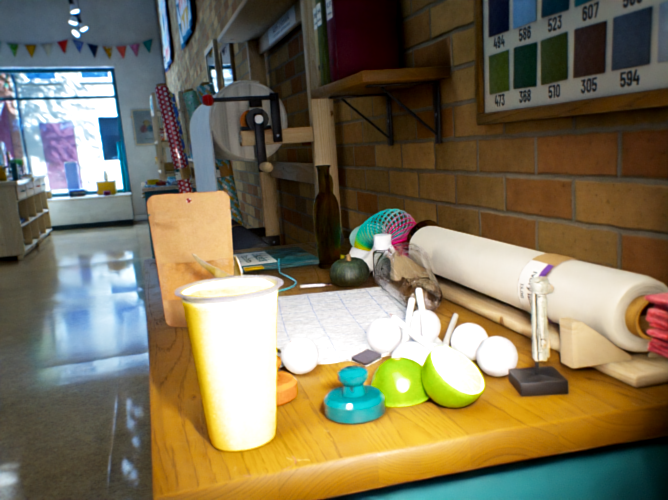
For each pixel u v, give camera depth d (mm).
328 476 591
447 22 1422
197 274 1098
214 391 612
